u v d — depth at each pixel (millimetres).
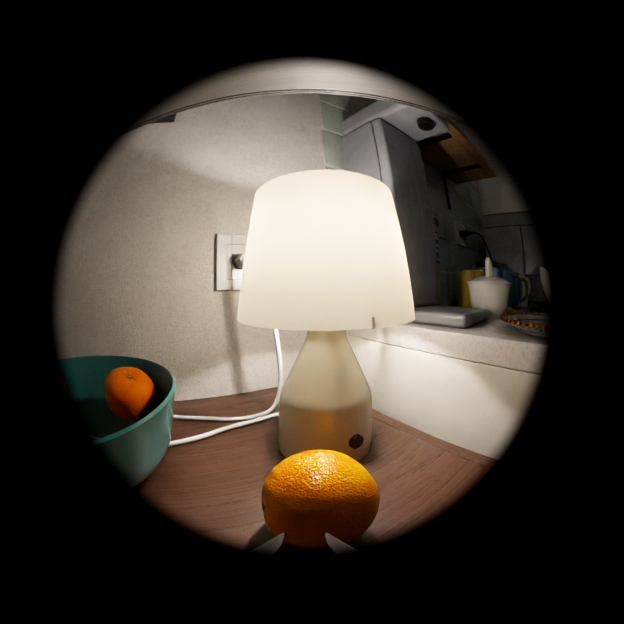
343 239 164
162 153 300
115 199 273
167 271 331
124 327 301
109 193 266
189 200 336
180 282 342
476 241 814
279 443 237
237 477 187
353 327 160
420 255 378
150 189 302
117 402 176
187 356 352
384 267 171
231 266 370
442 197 667
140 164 285
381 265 170
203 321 363
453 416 238
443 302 670
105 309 284
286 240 172
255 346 405
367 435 221
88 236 257
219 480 178
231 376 388
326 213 165
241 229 381
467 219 769
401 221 348
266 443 251
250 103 359
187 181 330
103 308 282
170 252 330
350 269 163
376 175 359
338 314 160
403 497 146
